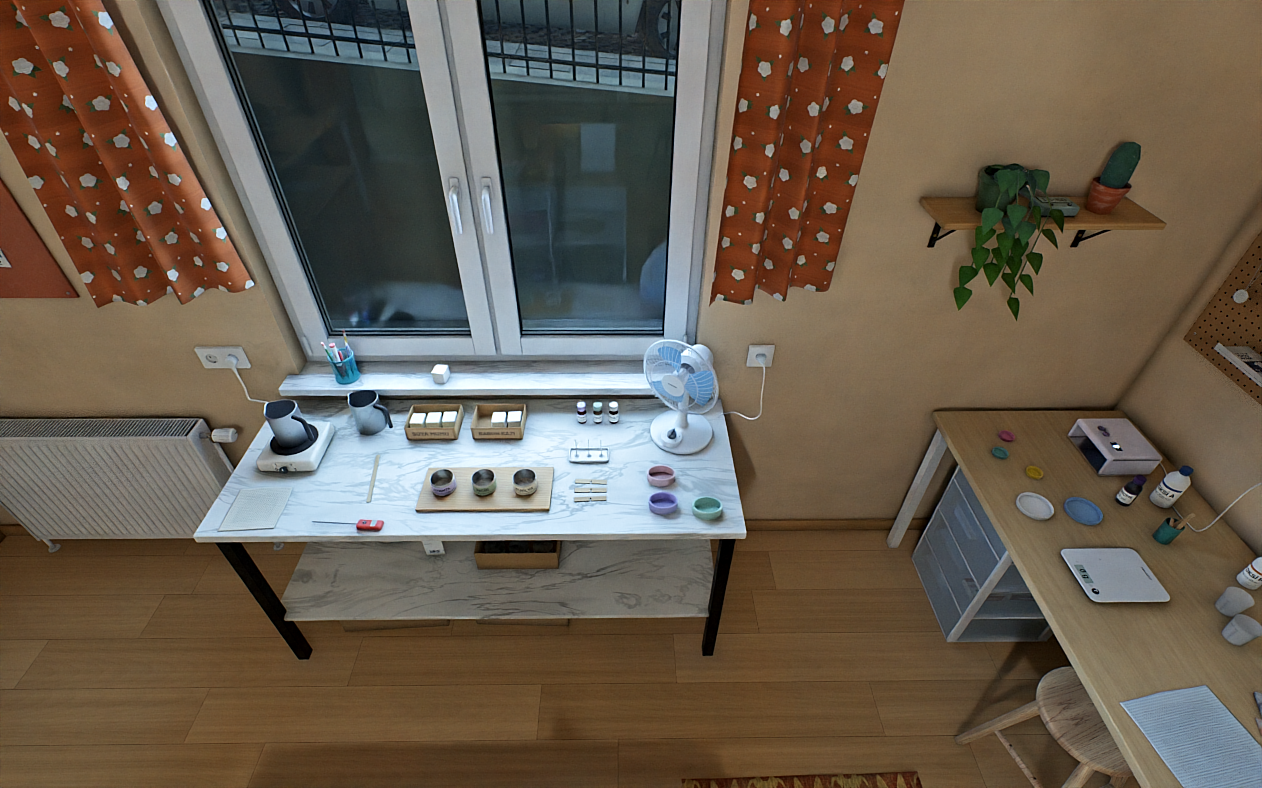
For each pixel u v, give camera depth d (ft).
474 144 5.667
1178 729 4.689
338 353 6.737
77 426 7.352
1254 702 4.849
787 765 6.753
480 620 7.912
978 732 6.636
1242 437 6.084
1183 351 6.718
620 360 7.376
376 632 7.892
